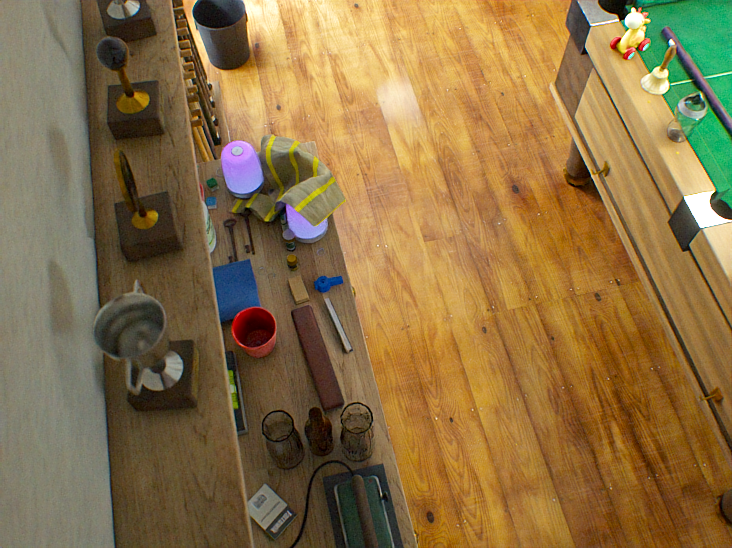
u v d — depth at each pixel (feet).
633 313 9.092
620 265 9.425
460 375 8.737
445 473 8.180
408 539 5.111
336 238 6.316
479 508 7.990
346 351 5.798
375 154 10.361
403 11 11.743
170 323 3.489
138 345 3.040
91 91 4.213
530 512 7.961
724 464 8.175
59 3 4.030
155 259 3.662
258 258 6.232
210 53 10.949
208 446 3.198
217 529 3.029
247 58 11.238
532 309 9.143
